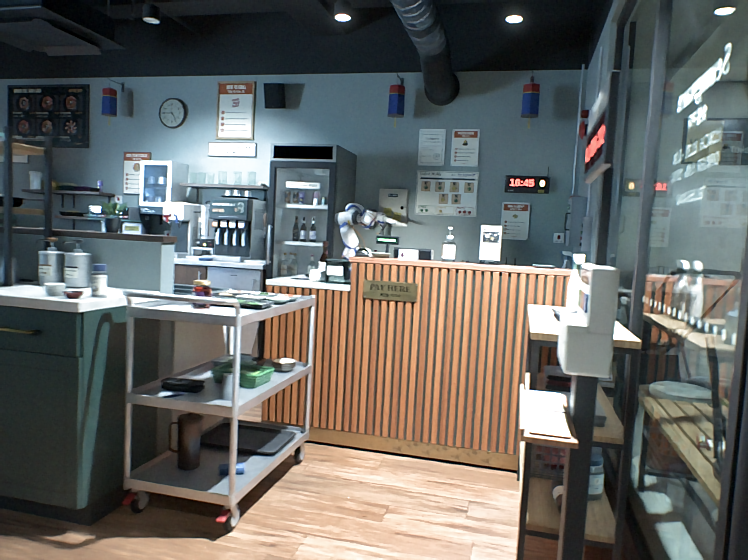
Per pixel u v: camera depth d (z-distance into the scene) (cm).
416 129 527.4
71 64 611.8
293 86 553.5
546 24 494.9
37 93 623.5
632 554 212.6
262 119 563.3
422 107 524.9
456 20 512.8
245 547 218.6
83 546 213.5
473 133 514.1
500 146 510.3
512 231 511.1
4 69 632.9
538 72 498.8
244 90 565.2
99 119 607.7
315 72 547.3
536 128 502.1
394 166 534.5
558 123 497.4
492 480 292.4
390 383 316.0
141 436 254.1
